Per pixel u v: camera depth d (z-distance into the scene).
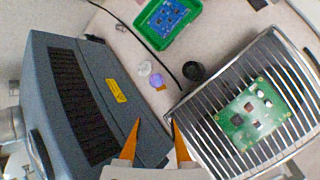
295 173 0.296
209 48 0.281
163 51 0.334
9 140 0.221
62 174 0.132
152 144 0.265
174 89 0.326
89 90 0.235
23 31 0.316
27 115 0.221
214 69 0.279
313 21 0.152
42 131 0.155
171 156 0.339
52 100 0.166
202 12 0.280
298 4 0.162
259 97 0.165
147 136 0.271
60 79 0.199
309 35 0.171
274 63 0.177
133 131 0.143
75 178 0.124
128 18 0.384
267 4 0.204
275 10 0.202
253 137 0.170
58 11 0.360
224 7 0.255
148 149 0.247
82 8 0.416
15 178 1.249
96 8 0.455
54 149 0.133
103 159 0.168
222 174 0.225
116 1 0.408
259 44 0.187
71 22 0.433
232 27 0.253
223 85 0.211
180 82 0.318
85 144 0.164
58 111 0.164
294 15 0.182
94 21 0.469
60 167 0.131
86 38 0.375
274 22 0.207
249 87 0.172
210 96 0.234
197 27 0.289
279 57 0.172
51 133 0.138
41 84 0.164
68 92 0.196
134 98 0.329
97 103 0.232
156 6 0.332
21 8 0.257
